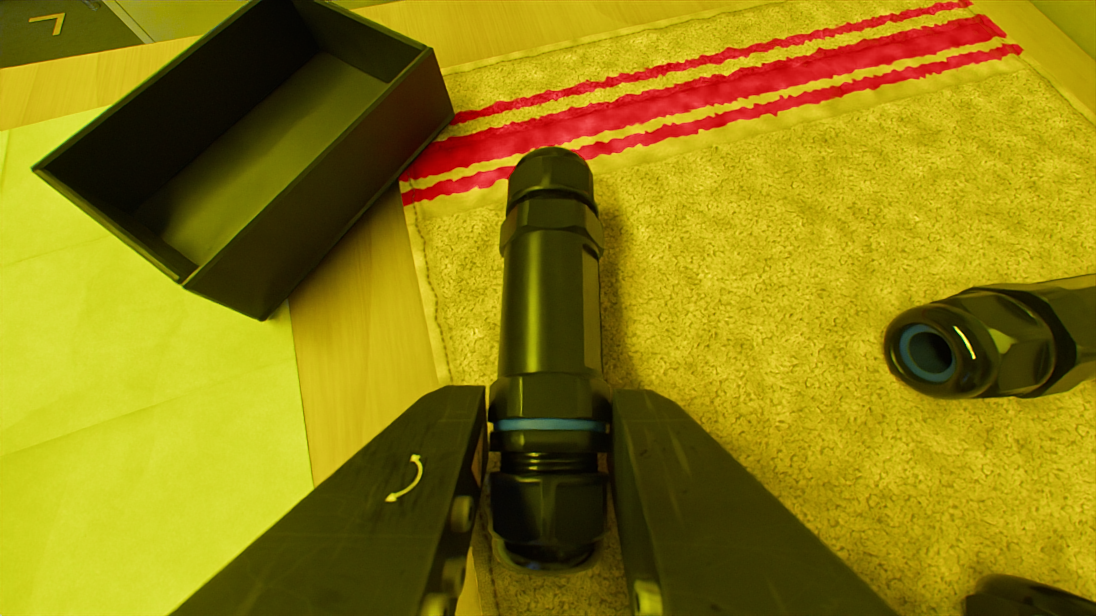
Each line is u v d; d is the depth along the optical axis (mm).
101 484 116
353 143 125
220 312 136
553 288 101
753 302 133
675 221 145
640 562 68
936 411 120
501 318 108
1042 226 143
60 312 136
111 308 137
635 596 59
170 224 144
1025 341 95
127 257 144
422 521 64
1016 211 146
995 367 96
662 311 132
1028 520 109
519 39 187
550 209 109
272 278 125
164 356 130
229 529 112
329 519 64
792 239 142
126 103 131
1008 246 140
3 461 119
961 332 99
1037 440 116
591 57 176
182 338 133
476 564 105
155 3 795
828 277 136
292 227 122
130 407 124
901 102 166
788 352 126
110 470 118
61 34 1524
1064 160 154
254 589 54
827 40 180
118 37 1517
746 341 128
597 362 105
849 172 152
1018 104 165
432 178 152
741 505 68
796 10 187
